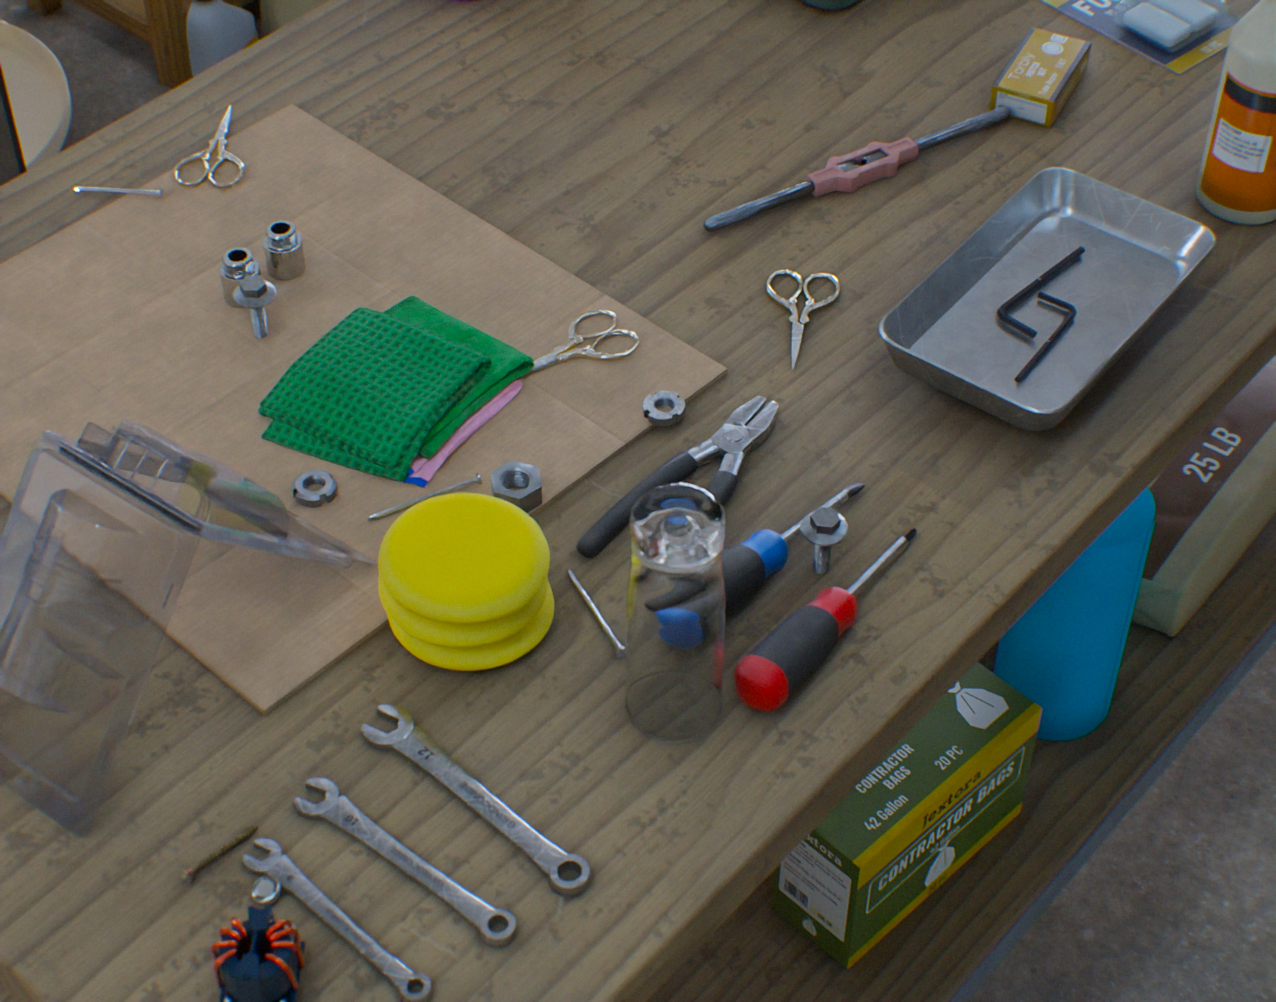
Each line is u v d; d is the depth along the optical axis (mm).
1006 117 1617
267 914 1065
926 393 1404
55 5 3322
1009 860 1899
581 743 1195
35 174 1580
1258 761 2264
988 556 1298
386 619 1257
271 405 1378
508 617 1212
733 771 1181
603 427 1375
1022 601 1298
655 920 1111
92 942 1103
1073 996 2060
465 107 1640
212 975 1089
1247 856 2177
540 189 1565
